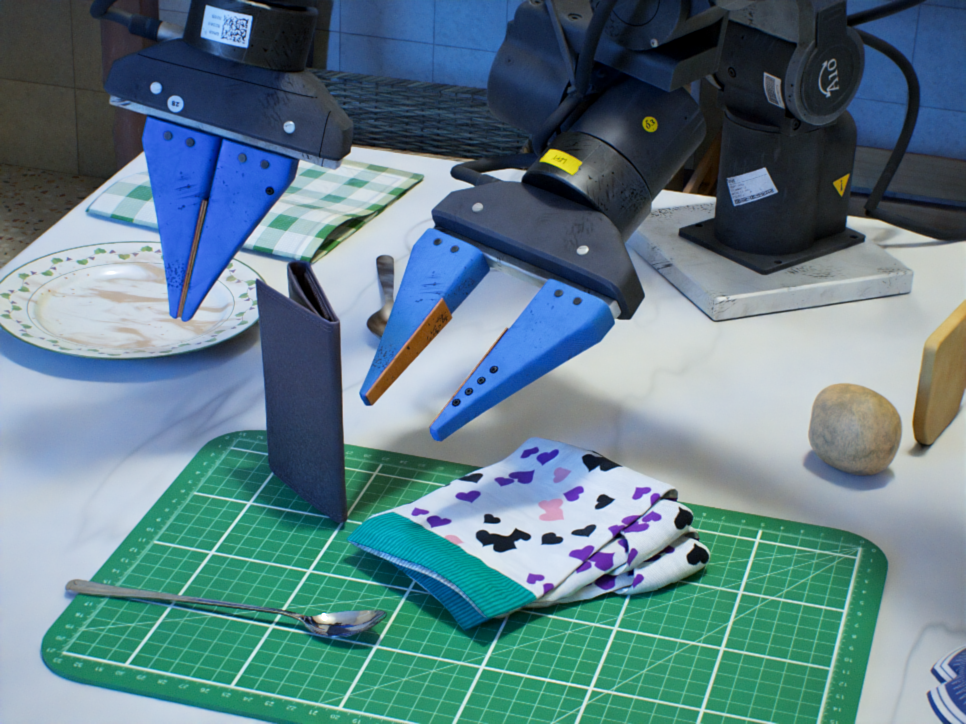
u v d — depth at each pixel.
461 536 1.025
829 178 1.348
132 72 1.046
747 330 1.287
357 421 1.165
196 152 1.057
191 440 1.138
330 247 1.368
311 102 1.037
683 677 0.955
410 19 3.232
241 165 1.056
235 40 1.020
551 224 1.049
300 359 1.041
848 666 0.968
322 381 1.028
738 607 1.008
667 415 1.185
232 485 1.091
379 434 1.152
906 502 1.109
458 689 0.940
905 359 1.260
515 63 1.103
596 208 1.046
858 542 1.065
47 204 3.392
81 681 0.938
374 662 0.956
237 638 0.969
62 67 3.431
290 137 1.042
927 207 2.874
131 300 1.278
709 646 0.978
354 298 1.306
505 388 1.014
